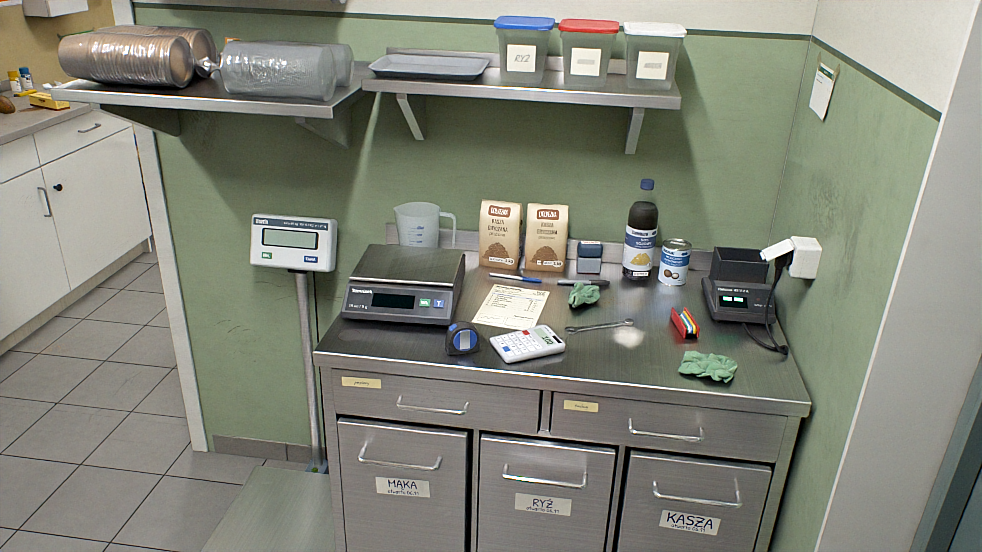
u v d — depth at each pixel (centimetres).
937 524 133.3
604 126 197.5
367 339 169.7
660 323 180.2
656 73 170.1
